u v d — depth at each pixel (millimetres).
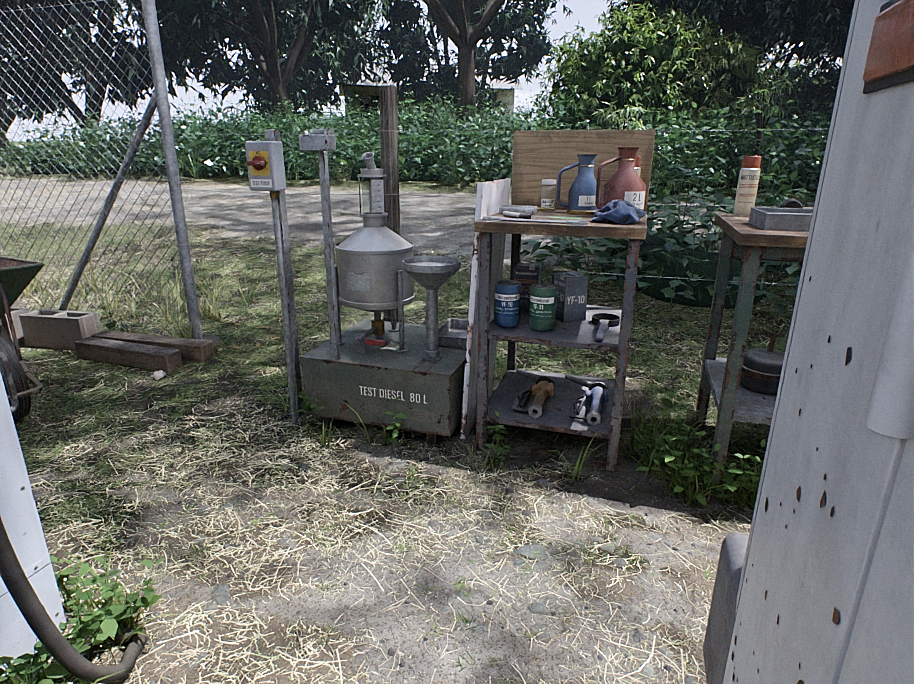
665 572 1509
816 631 366
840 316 381
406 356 2233
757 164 1963
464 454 2101
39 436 2221
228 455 2087
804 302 463
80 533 1655
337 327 2159
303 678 1199
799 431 442
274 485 1899
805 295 463
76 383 2722
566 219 1920
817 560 377
